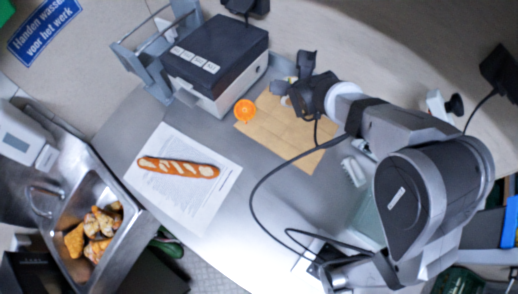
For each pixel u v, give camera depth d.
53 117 0.379
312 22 0.433
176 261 1.175
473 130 0.342
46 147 0.321
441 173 0.090
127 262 0.510
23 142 0.249
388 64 0.399
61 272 0.385
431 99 0.295
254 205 0.486
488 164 0.090
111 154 0.524
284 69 0.616
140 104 0.589
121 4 0.392
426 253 0.106
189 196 0.488
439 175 0.087
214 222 0.468
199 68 0.431
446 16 0.221
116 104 0.593
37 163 0.304
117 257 0.444
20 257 0.253
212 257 0.437
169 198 0.484
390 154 0.117
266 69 0.623
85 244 0.525
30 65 0.246
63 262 0.385
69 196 0.464
